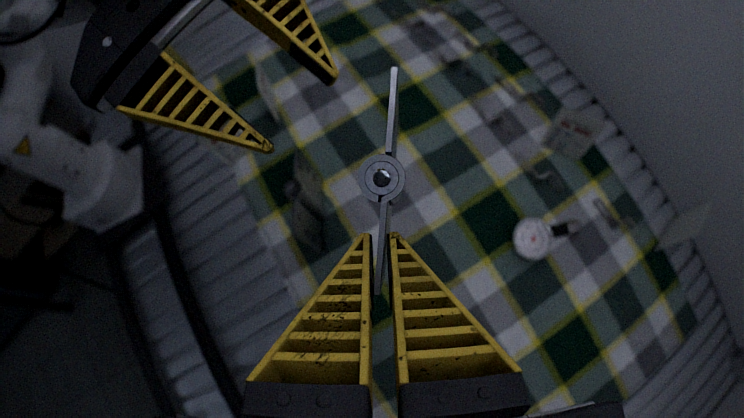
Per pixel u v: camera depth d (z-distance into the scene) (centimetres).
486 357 10.8
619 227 42.2
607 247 41.8
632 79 37.8
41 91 30.3
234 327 45.4
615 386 36.7
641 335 37.9
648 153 42.2
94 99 14.1
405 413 9.1
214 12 61.4
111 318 132.3
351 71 52.8
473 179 46.6
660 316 38.0
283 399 9.4
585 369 38.2
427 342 11.7
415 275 14.8
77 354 129.8
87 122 57.4
